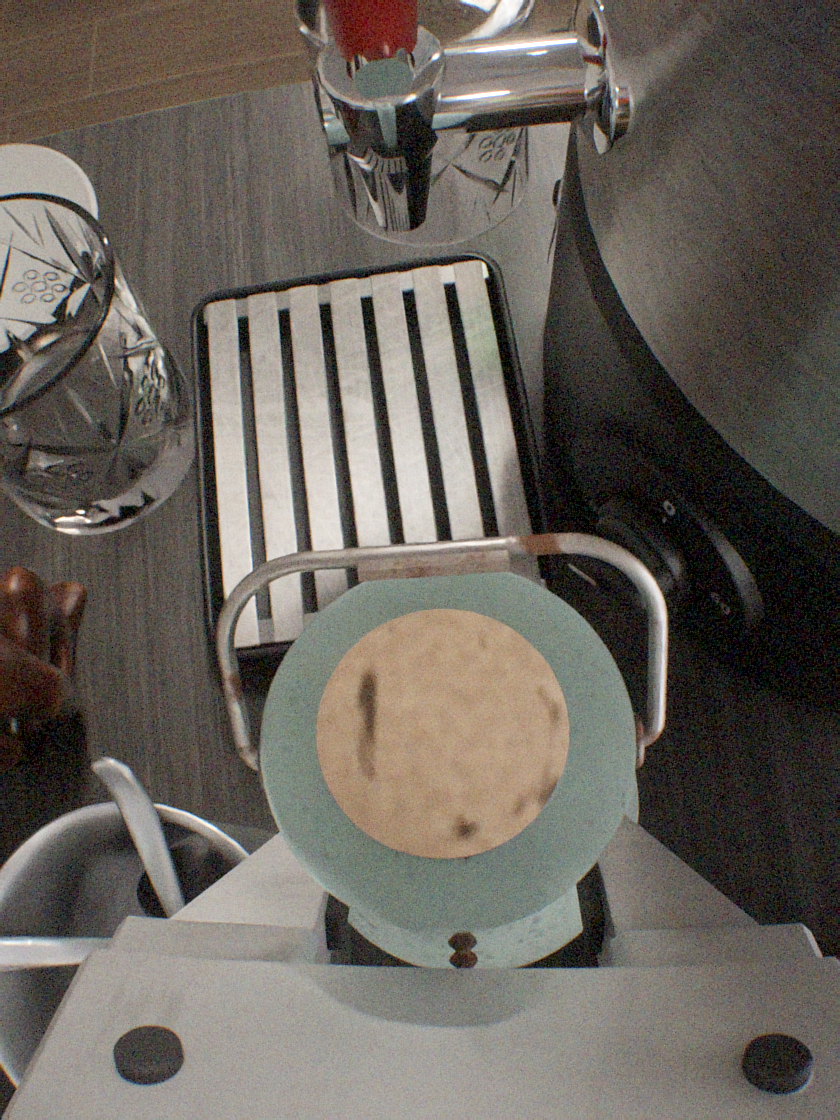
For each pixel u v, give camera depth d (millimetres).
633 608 252
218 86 1367
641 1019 81
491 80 169
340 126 173
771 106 125
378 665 78
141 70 1392
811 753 307
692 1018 80
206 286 374
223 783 316
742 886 296
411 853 75
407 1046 78
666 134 157
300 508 339
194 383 336
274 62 1374
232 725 93
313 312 343
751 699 313
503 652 78
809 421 172
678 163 158
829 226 131
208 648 330
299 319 342
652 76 153
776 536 213
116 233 386
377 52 155
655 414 223
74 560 343
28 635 284
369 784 76
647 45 150
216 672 327
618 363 229
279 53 1379
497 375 331
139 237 384
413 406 329
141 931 106
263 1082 74
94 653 332
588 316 239
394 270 348
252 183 388
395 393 331
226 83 1367
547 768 76
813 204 131
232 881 122
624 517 255
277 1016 82
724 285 166
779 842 299
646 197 177
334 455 328
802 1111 69
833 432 168
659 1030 79
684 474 228
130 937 105
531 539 85
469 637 79
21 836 314
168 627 333
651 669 90
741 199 146
